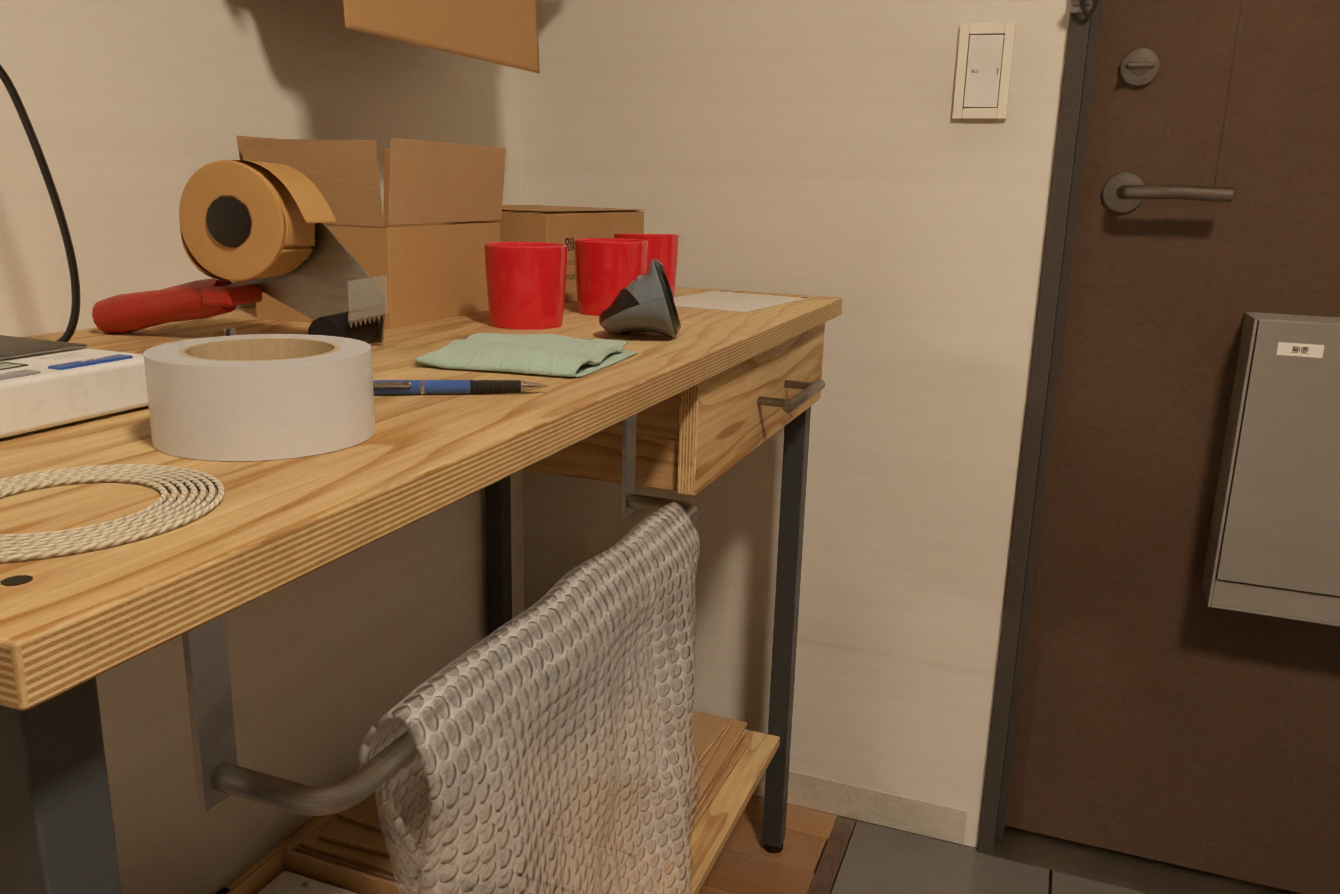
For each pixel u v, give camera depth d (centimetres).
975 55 135.2
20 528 41.2
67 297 91.9
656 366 82.3
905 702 159.4
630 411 74.5
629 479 83.2
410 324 101.5
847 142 144.4
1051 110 134.2
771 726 152.9
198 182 82.7
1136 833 157.2
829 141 145.2
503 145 157.8
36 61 86.8
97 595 34.9
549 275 99.8
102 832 38.7
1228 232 135.4
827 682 163.5
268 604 120.5
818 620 161.7
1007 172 137.7
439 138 142.0
